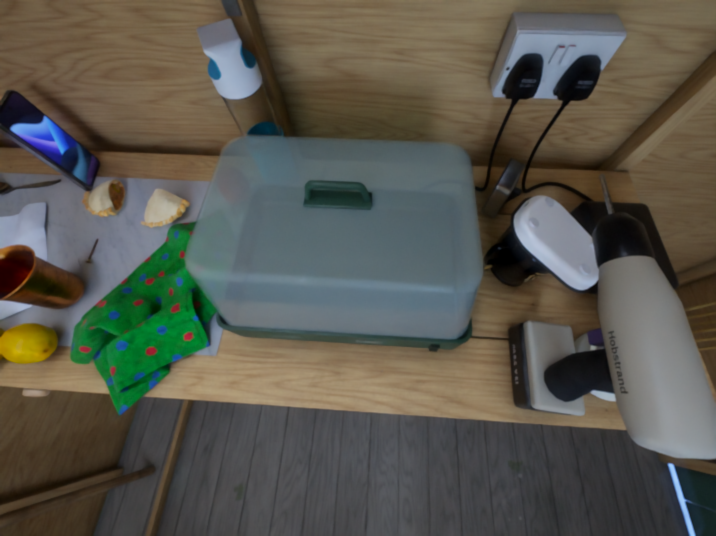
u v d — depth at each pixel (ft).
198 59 1.459
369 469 3.515
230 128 1.846
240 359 1.378
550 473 3.478
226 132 1.878
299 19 1.272
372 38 1.323
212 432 3.695
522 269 1.296
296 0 1.210
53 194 1.784
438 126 1.736
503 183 1.476
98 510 3.340
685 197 2.177
